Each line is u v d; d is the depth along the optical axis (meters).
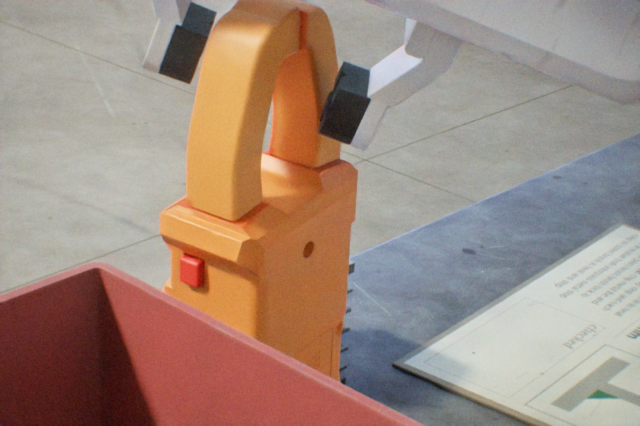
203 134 0.398
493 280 0.967
